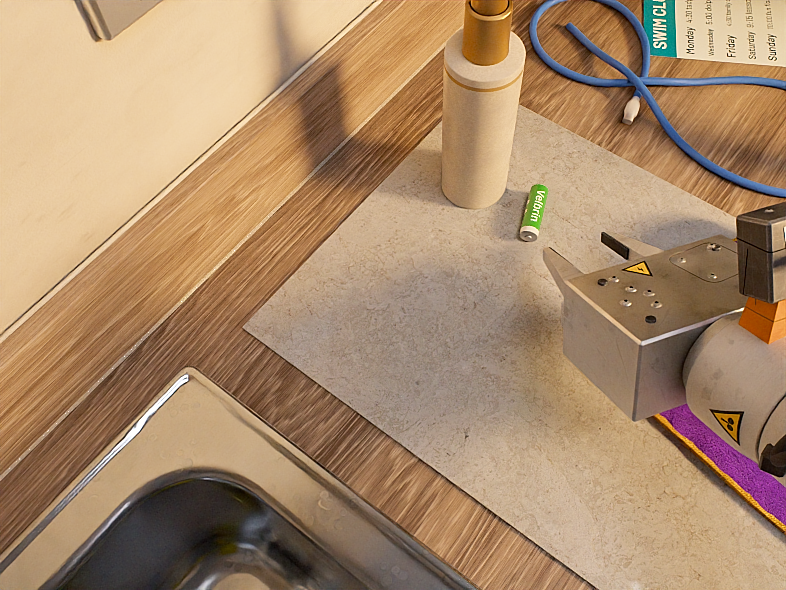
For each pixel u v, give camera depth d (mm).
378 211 647
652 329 435
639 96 691
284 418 563
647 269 488
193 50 505
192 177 559
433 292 607
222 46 525
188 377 578
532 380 568
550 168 663
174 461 548
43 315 507
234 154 569
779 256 373
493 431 550
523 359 577
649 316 442
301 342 590
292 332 594
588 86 711
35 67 416
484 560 510
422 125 694
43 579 511
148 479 542
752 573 498
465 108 545
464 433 550
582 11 759
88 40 435
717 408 414
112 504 534
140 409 570
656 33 740
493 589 501
